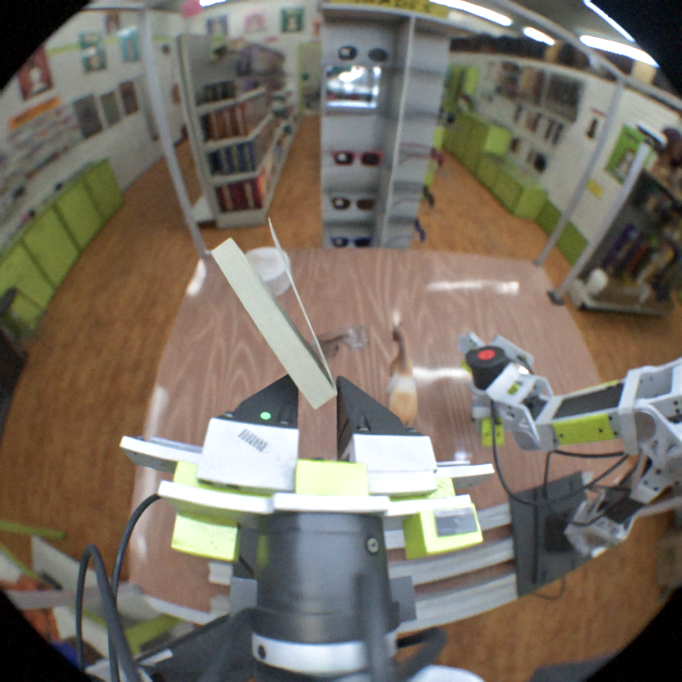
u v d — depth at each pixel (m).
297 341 0.142
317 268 0.807
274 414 0.134
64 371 1.434
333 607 0.062
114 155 2.782
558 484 0.404
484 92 2.942
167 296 1.860
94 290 1.920
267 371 0.610
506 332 0.693
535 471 0.475
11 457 0.947
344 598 0.065
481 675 0.521
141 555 0.349
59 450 1.103
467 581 0.355
